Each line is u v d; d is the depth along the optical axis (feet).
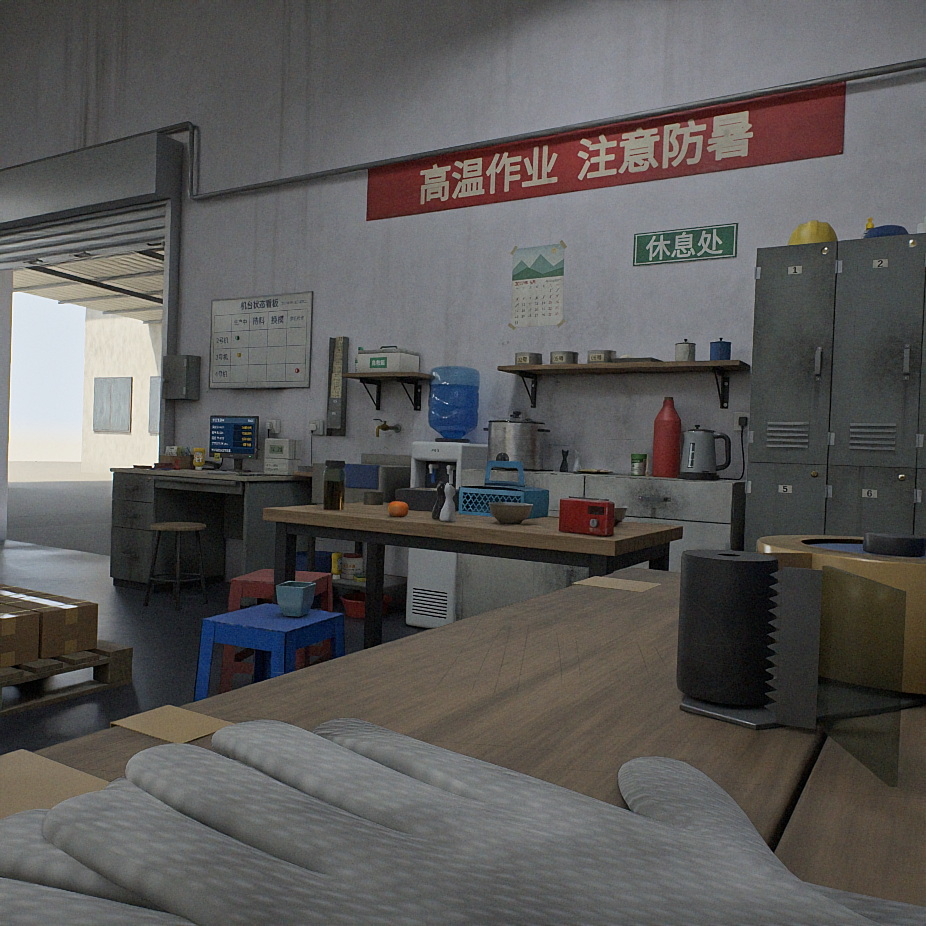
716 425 12.518
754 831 0.585
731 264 12.411
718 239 12.498
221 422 17.298
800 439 10.480
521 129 14.257
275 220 17.242
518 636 1.290
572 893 0.472
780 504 10.605
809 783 0.746
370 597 10.057
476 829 0.547
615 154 13.354
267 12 17.380
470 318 14.776
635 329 13.185
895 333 9.931
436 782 0.641
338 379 16.213
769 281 10.684
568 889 0.476
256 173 17.531
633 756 0.791
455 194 14.932
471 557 12.994
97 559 20.551
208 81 18.302
